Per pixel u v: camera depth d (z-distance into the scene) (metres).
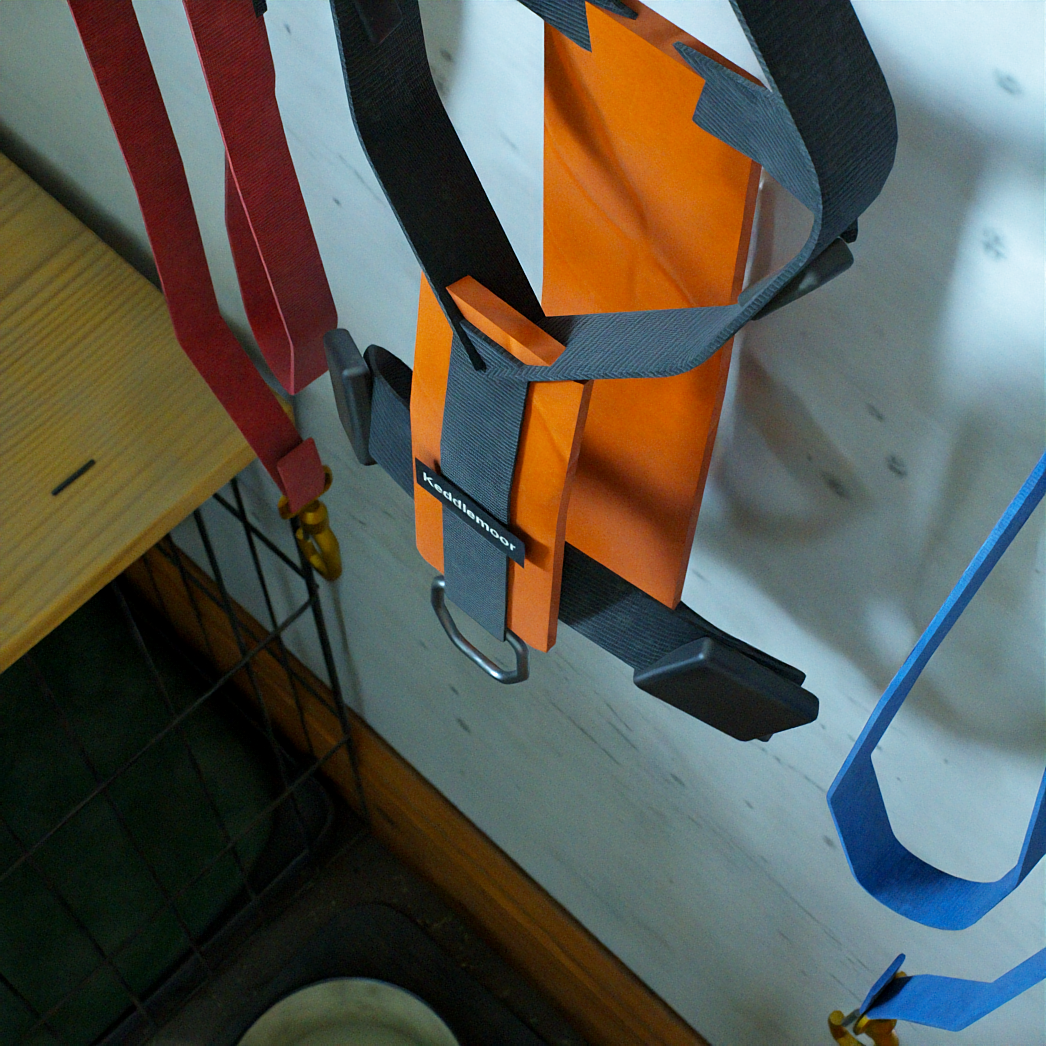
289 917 1.428
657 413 0.543
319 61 0.661
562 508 0.493
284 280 0.608
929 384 0.517
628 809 0.989
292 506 0.800
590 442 0.583
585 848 1.104
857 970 0.893
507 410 0.474
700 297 0.484
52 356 0.910
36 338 0.915
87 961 1.338
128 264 0.935
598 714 0.920
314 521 0.813
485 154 0.617
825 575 0.641
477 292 0.464
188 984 1.405
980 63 0.418
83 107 0.877
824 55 0.357
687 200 0.457
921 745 0.675
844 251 0.386
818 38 0.355
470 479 0.508
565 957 1.257
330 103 0.678
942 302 0.488
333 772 1.400
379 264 0.744
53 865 1.372
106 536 0.864
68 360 0.909
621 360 0.438
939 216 0.465
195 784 1.398
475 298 0.463
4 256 0.938
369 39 0.443
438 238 0.463
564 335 0.462
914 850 0.745
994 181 0.441
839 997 0.941
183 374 0.904
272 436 0.767
